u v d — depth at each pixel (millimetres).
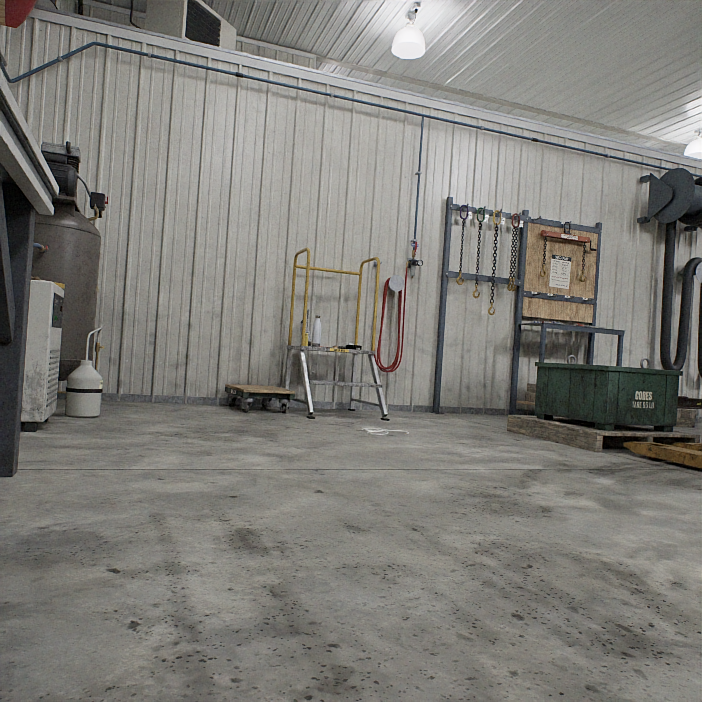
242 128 5043
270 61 5087
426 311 5642
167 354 4869
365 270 5434
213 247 4980
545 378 4223
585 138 6199
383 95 5441
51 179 1957
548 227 6001
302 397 5258
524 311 5923
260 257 5112
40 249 3621
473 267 5808
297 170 5207
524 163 5981
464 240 5766
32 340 2919
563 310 6079
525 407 6032
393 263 5525
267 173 5120
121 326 4751
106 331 4716
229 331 5036
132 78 4747
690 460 3147
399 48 7866
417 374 5627
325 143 5275
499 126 5876
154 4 7170
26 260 1986
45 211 2058
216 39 7504
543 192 6063
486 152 5833
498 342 5917
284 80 5155
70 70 4580
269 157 5123
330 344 5333
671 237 6381
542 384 4256
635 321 6488
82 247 3901
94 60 4652
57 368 3322
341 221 5350
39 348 2930
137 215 4777
